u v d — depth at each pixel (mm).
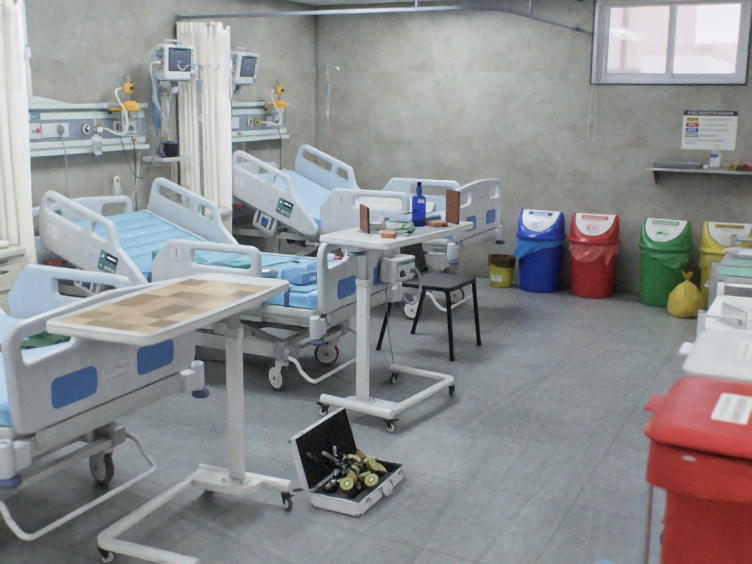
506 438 4335
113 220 5716
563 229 7489
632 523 3483
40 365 2914
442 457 4101
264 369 5384
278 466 3987
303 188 7328
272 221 6815
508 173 7863
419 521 3485
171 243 4869
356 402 4477
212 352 5727
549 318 6675
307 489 3597
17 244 4980
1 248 4895
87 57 5913
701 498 2003
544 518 3518
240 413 3513
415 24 7999
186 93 6686
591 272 7286
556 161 7659
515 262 7726
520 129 7747
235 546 3280
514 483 3833
